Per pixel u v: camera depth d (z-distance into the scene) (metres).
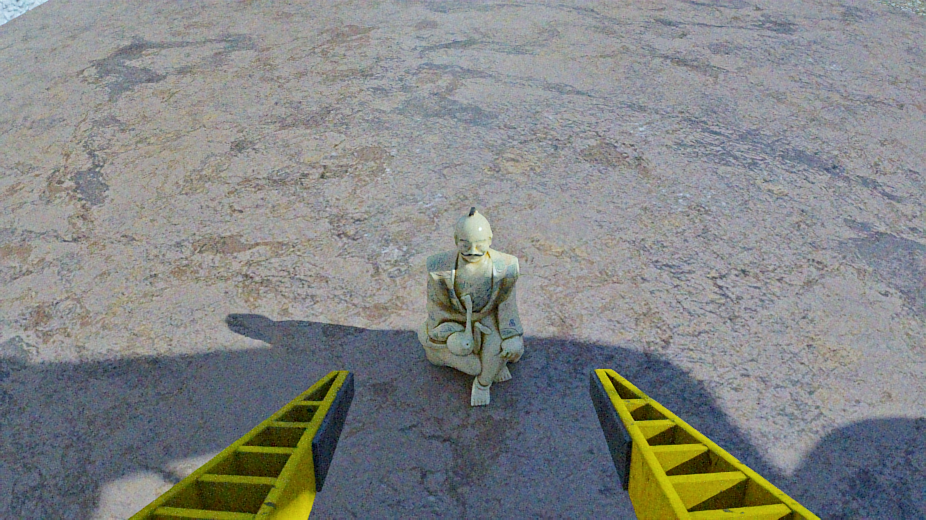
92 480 0.233
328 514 0.225
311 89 0.465
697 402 0.255
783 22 0.565
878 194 0.358
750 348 0.275
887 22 0.590
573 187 0.365
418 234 0.338
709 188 0.363
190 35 0.566
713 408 0.253
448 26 0.546
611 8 0.576
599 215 0.346
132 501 0.227
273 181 0.379
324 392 0.160
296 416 0.146
